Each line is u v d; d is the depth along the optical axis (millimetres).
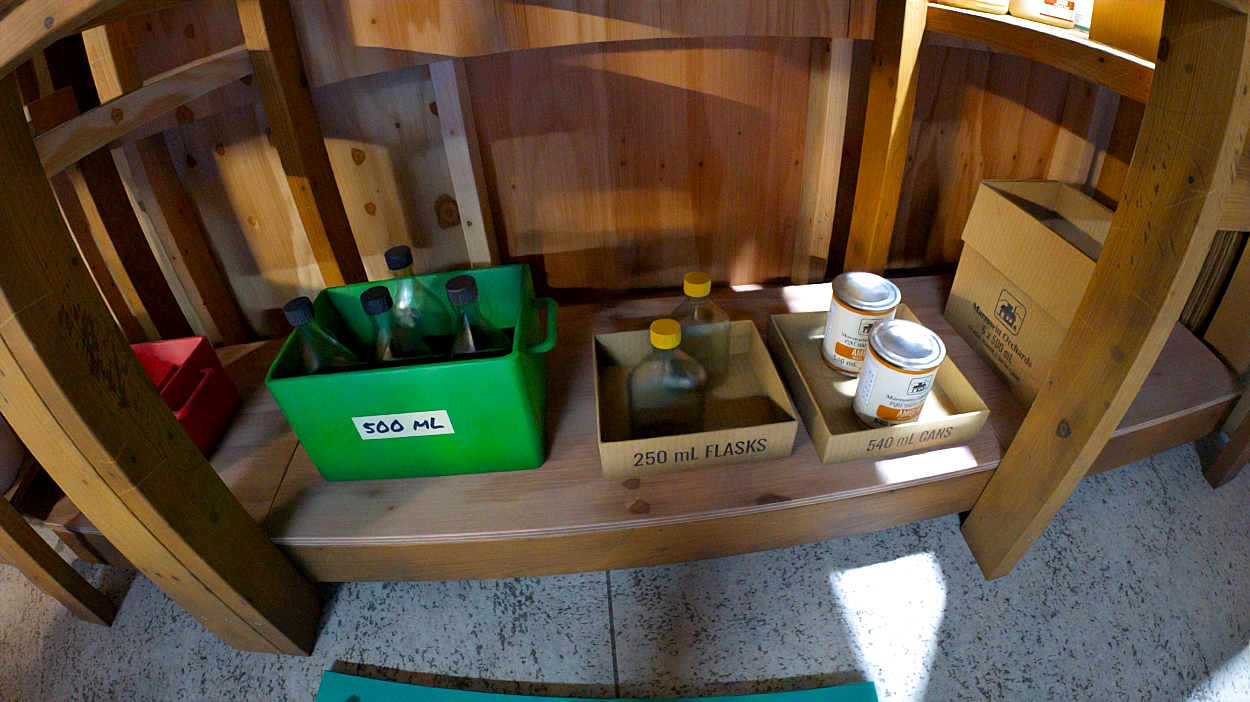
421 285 674
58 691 449
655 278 1105
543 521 569
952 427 588
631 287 1113
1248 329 639
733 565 669
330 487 613
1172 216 308
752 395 698
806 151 946
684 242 1060
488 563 599
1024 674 491
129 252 767
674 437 577
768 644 579
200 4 599
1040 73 863
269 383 515
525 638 604
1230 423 690
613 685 553
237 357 846
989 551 596
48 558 475
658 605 632
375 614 627
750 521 587
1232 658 393
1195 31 233
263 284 1020
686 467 610
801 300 875
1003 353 675
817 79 842
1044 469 497
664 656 578
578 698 531
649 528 576
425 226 988
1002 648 524
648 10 706
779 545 628
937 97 899
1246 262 629
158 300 847
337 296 670
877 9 707
